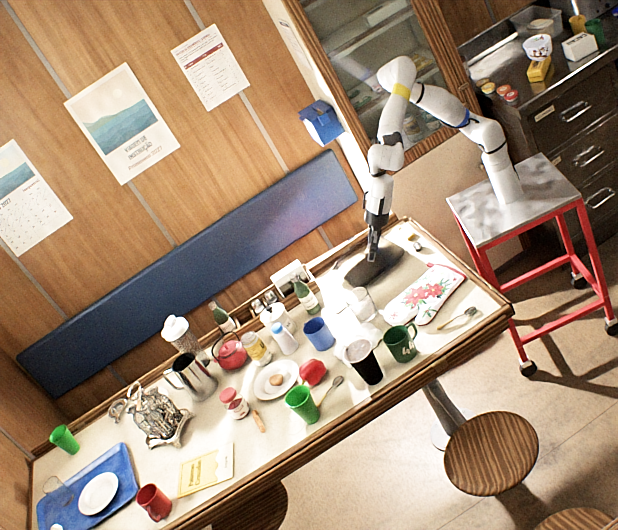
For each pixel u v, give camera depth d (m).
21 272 2.806
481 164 2.874
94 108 2.619
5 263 2.766
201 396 2.311
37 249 2.788
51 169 2.668
